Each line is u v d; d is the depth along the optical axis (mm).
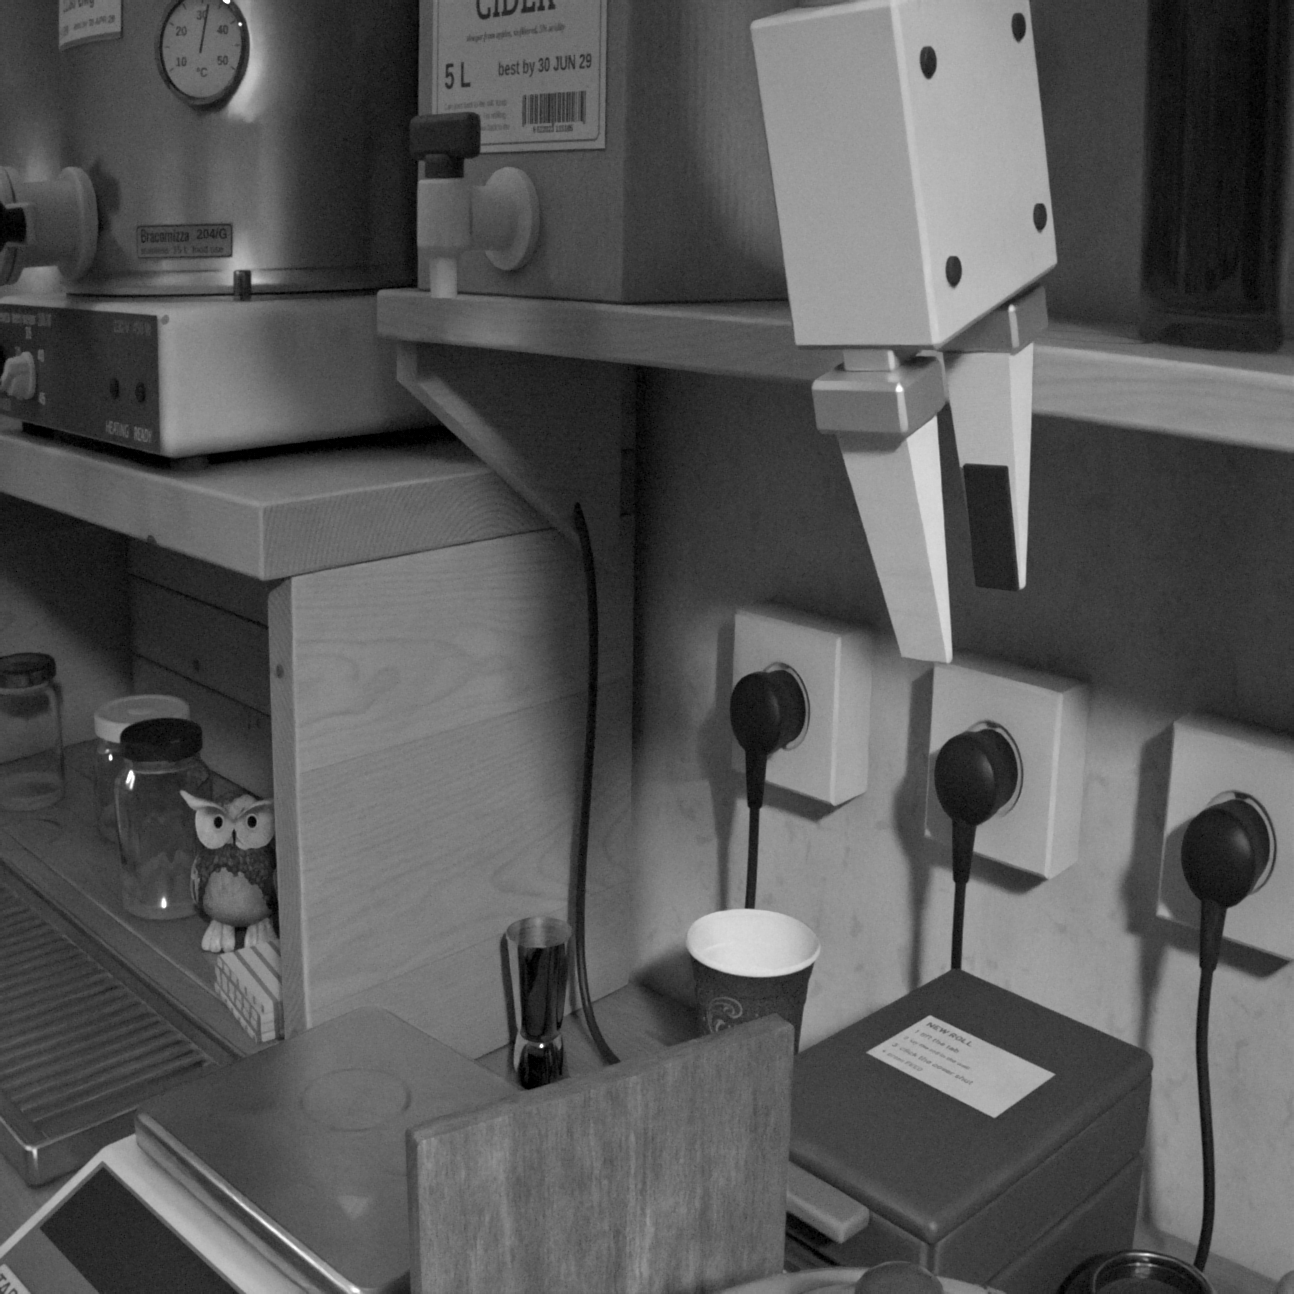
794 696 905
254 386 909
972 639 863
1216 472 745
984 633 857
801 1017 860
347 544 849
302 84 928
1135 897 806
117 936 1122
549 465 931
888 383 386
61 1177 826
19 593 1461
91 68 926
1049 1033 702
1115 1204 677
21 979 1005
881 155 371
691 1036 1017
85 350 937
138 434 892
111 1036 945
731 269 763
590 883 1038
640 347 700
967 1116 634
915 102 363
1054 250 423
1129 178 759
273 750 860
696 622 1015
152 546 1505
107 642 1544
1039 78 788
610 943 1062
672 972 1071
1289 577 723
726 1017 842
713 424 984
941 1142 616
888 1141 617
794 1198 596
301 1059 772
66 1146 823
